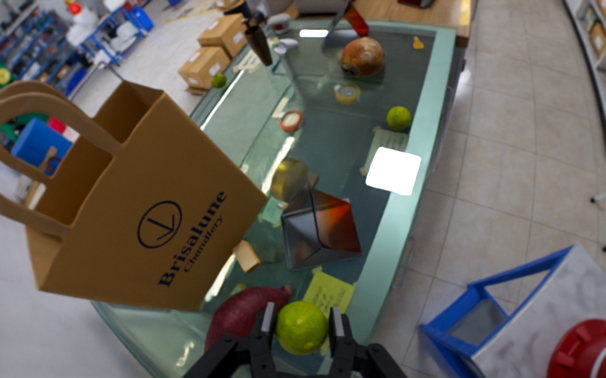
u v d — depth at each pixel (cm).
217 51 204.7
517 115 136.3
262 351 13.9
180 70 209.2
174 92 250.1
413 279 118.0
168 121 24.3
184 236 32.5
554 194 111.4
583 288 34.2
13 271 39.8
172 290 34.0
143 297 29.6
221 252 40.7
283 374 12.5
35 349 26.8
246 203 41.4
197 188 31.5
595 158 109.3
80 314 46.2
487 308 82.7
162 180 26.6
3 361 19.6
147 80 289.4
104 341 43.2
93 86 371.1
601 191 101.6
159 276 31.0
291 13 79.9
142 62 327.4
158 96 26.0
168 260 31.5
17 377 19.4
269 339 16.0
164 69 286.3
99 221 21.5
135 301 28.5
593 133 115.0
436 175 136.5
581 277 35.1
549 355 31.9
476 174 130.0
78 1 406.2
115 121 29.9
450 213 125.9
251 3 250.4
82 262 20.9
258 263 40.6
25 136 108.5
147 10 496.9
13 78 262.5
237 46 222.1
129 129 32.2
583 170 109.8
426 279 116.2
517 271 61.5
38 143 113.0
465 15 58.5
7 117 11.6
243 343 14.9
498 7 183.7
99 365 35.1
